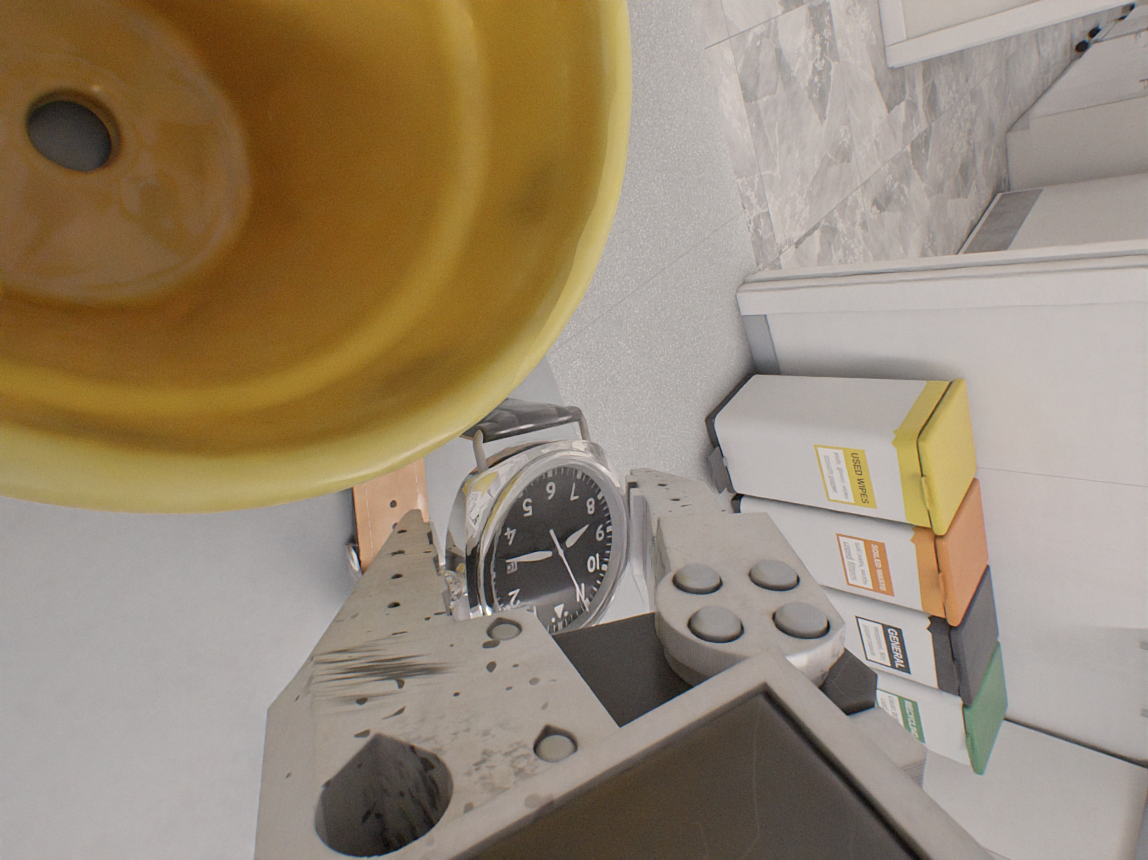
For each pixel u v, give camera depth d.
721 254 1.845
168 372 0.092
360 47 0.120
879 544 1.675
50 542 0.134
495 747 0.068
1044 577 1.776
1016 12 2.178
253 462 0.066
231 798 0.161
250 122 0.142
